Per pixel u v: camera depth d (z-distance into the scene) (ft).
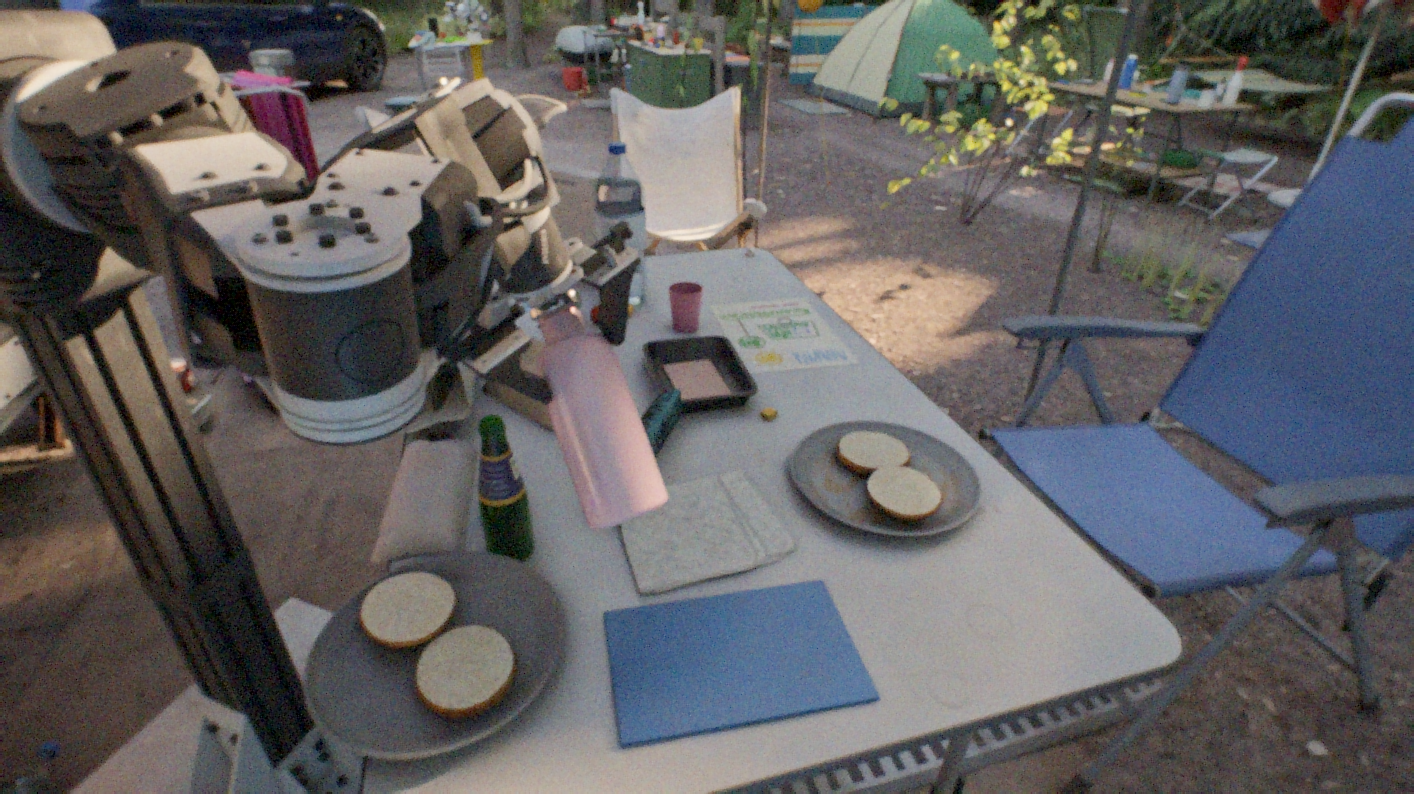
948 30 24.549
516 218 1.321
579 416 1.828
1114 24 16.844
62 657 4.961
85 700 4.674
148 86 1.142
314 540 6.050
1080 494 4.429
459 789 1.963
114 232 1.216
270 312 0.811
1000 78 21.864
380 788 1.962
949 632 2.448
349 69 27.980
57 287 1.381
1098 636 2.430
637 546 2.778
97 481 1.811
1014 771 4.298
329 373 0.853
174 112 1.123
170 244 0.893
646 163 10.137
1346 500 3.152
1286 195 15.011
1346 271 4.386
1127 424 5.183
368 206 0.909
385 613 2.372
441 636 2.324
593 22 44.369
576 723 2.143
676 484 3.108
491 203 1.131
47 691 4.726
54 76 1.242
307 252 0.790
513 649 2.360
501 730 2.120
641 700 2.192
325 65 26.515
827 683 2.247
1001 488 3.141
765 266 5.524
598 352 1.867
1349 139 4.488
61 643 5.072
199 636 2.068
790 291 5.091
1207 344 5.059
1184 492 4.650
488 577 2.628
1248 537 4.246
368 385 0.884
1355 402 4.273
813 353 4.251
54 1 7.080
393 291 0.856
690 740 2.097
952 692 2.240
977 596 2.591
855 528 2.912
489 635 2.327
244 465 6.960
